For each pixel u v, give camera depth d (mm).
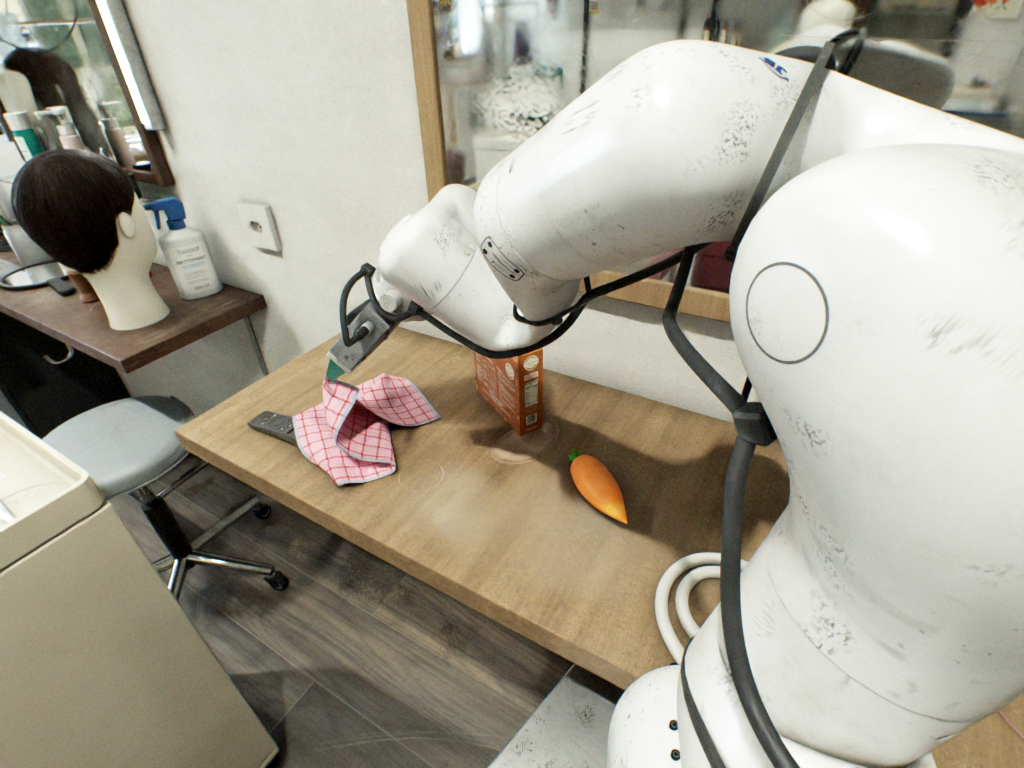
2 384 1686
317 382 843
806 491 155
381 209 866
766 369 145
